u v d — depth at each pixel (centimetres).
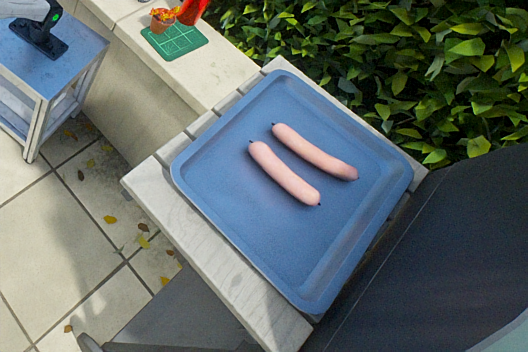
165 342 107.3
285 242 48.4
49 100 104.8
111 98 138.0
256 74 63.9
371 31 111.4
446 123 96.0
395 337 35.3
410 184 55.5
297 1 114.9
